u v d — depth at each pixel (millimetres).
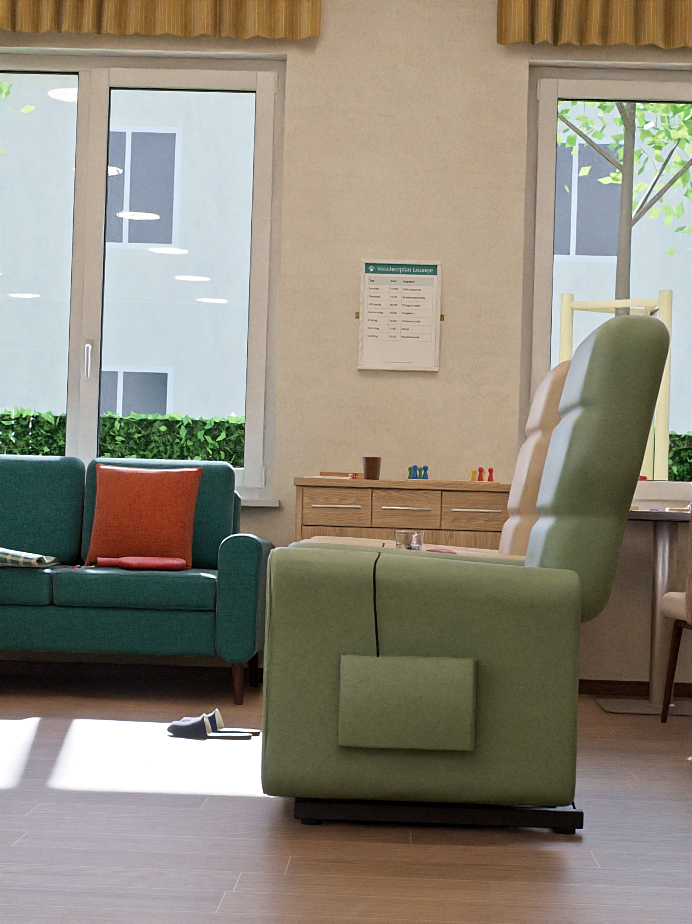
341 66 7653
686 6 7512
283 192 7647
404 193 7633
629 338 4214
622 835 4208
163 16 7573
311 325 7630
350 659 4061
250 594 6685
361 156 7642
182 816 4278
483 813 4210
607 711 6844
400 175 7635
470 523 7157
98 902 3330
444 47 7644
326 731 4110
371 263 7617
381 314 7610
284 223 7643
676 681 7551
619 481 4218
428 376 7611
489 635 4099
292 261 7638
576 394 4288
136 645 6705
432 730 4052
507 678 4102
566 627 4090
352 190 7639
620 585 7567
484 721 4101
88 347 7687
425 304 7606
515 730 4098
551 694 4098
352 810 4218
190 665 7608
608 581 4263
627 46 7623
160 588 6687
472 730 4052
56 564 7223
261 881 3563
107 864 3682
